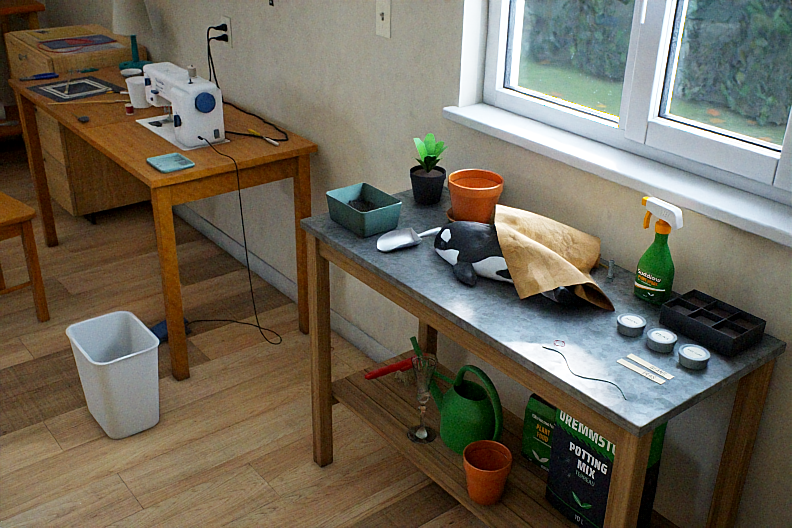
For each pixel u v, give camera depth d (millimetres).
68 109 3241
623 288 1953
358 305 3122
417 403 2458
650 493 1917
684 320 1763
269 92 3220
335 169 2999
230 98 3483
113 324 2806
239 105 3438
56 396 2890
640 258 1890
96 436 2706
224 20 3336
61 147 3908
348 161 2920
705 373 1652
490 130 2268
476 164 2408
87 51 3841
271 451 2656
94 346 2788
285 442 2696
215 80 3368
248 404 2869
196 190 2760
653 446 1843
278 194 3379
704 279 1912
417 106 2547
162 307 3434
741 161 1836
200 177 2715
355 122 2825
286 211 3364
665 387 1606
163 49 3868
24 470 2561
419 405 2450
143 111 3243
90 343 2776
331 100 2903
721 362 1687
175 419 2790
